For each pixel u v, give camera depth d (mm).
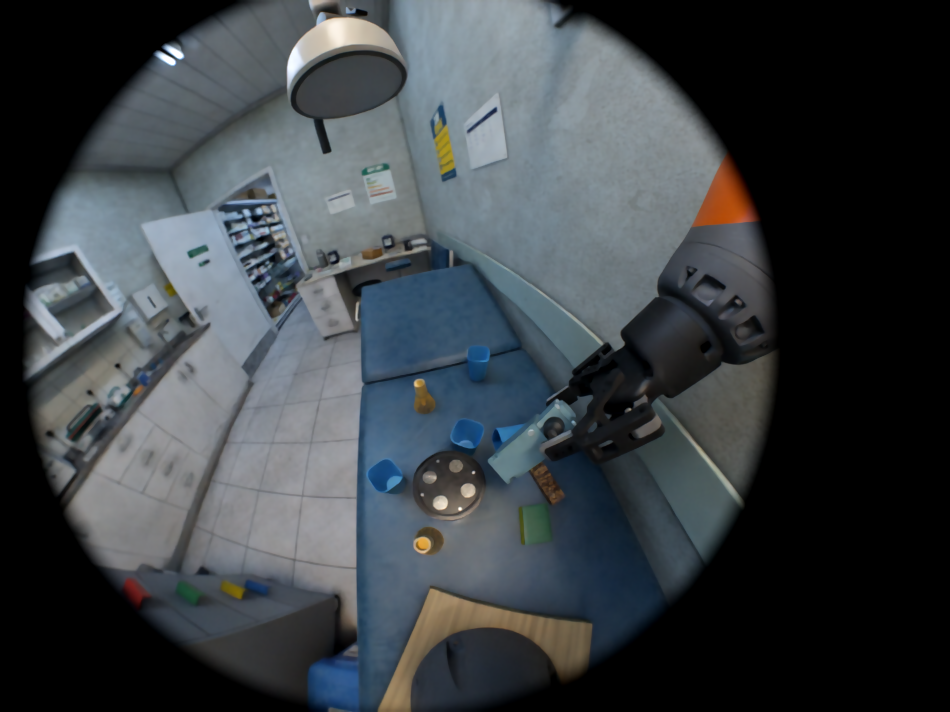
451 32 230
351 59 74
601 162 171
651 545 121
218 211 1786
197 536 666
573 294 375
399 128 1336
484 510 313
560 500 271
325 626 316
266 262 2821
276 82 776
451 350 702
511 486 335
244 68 503
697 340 51
